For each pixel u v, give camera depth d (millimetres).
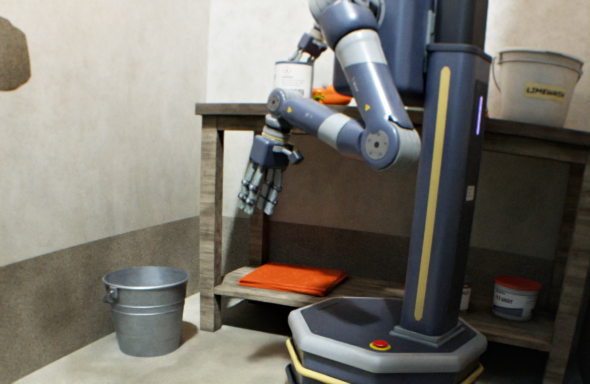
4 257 1425
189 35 1976
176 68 1960
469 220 1236
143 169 1939
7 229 1411
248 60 2091
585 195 1436
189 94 2089
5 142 1323
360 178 2125
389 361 1203
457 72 1048
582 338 1972
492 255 2056
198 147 2250
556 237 1944
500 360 1961
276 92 1128
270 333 2067
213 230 1887
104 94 1638
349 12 941
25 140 1388
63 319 1717
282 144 1192
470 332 1391
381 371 1205
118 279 1849
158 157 2006
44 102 1412
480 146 1176
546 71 1435
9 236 1425
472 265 2098
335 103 1643
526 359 1989
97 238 1791
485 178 1960
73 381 1591
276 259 2378
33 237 1514
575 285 1538
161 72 1882
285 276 2062
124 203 1884
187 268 2388
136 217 1969
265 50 2052
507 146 1469
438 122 1108
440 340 1285
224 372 1717
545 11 1656
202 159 1803
